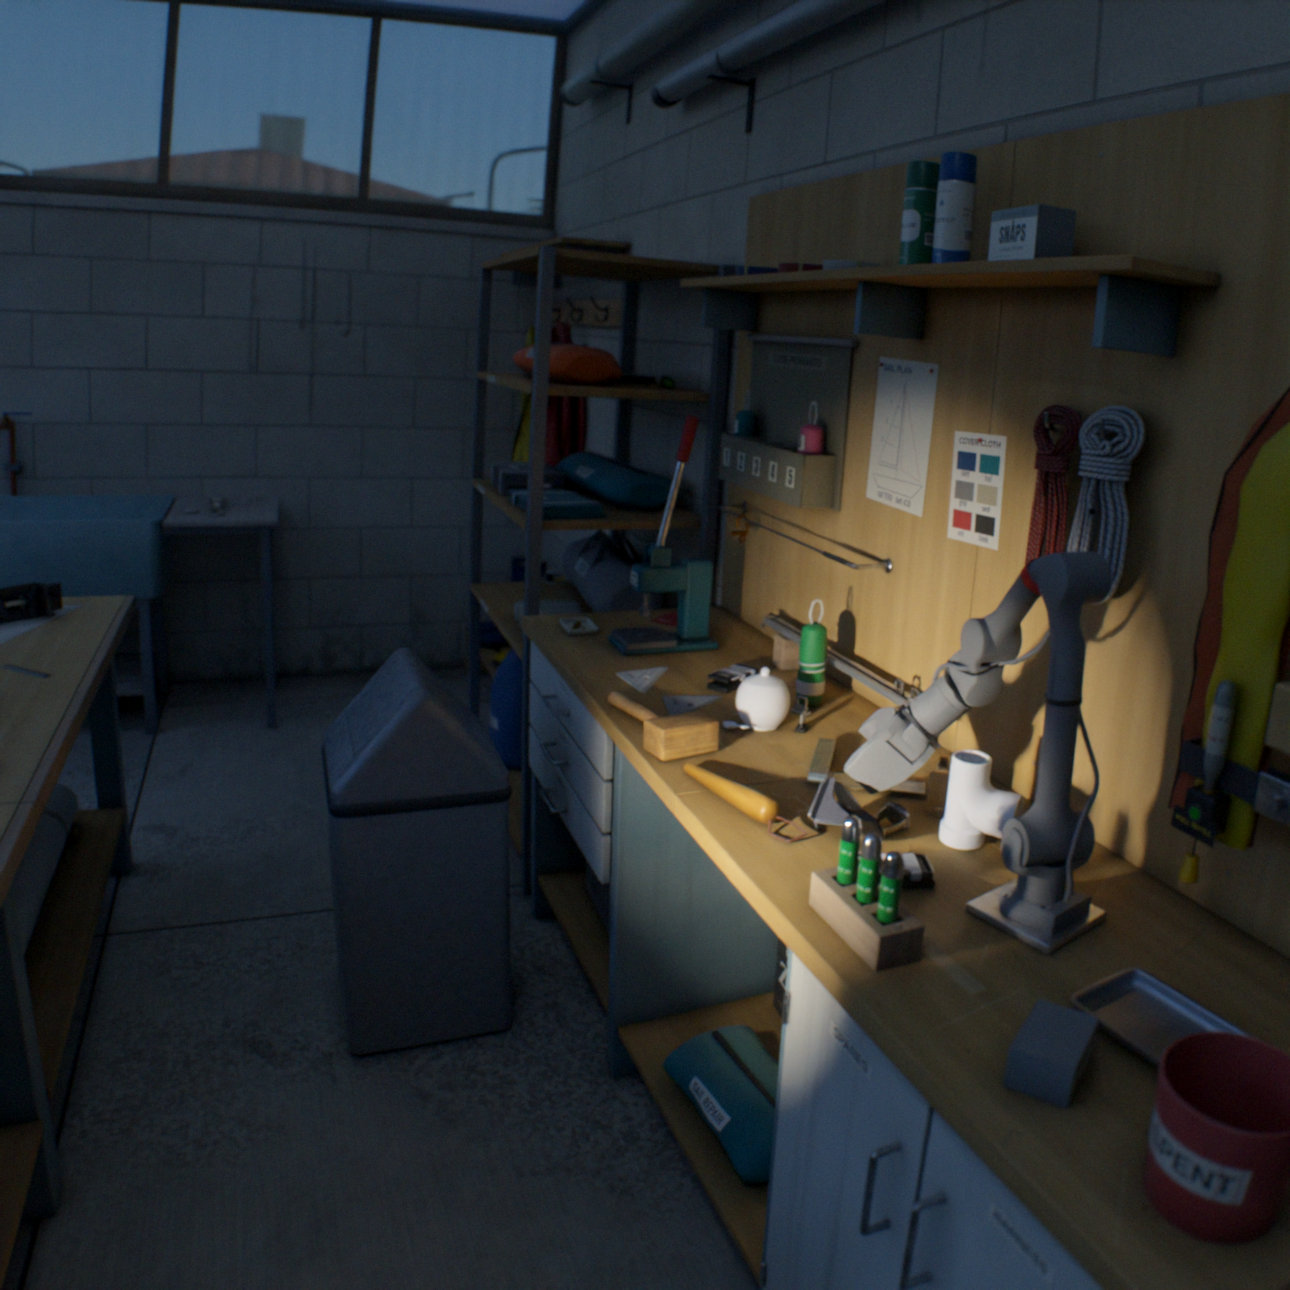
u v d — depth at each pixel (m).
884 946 1.175
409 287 4.285
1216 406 1.351
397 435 4.377
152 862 2.689
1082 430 1.519
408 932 2.045
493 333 4.498
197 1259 1.481
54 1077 1.582
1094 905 1.361
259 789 3.234
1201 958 1.234
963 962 1.208
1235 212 1.310
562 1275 1.565
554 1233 1.654
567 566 3.394
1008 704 1.750
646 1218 1.713
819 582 2.341
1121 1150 0.892
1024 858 1.269
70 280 3.629
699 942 2.129
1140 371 1.475
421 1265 1.545
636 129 3.547
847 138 2.252
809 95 2.408
